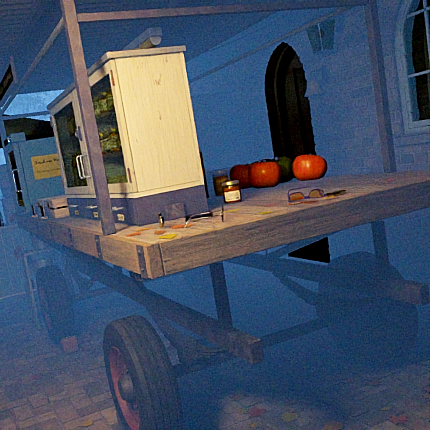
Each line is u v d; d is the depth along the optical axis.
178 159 2.223
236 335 1.953
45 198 4.062
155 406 2.110
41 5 2.350
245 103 5.755
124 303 5.141
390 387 2.632
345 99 4.389
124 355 2.219
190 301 4.803
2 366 3.931
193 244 1.711
